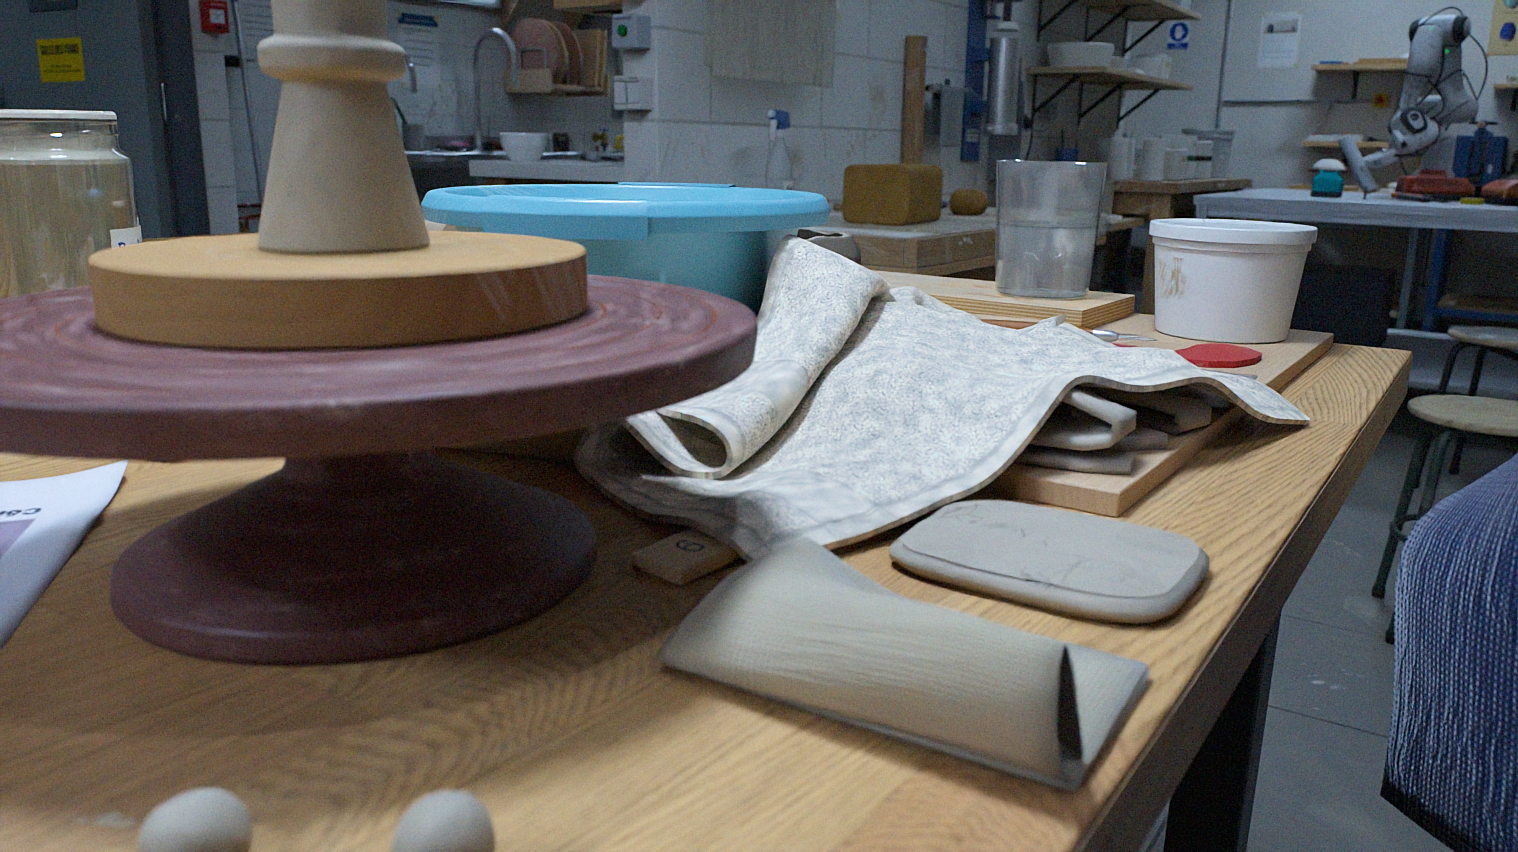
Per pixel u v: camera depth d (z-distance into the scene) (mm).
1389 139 6043
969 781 285
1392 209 3664
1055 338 767
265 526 374
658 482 518
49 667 336
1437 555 505
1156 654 359
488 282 347
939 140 3677
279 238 372
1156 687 337
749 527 434
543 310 369
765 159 2878
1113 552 421
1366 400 736
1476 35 5729
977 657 279
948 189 3787
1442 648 499
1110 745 304
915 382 554
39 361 304
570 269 383
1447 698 499
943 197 3765
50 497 489
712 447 557
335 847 254
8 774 279
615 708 319
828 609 313
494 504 409
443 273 336
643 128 2533
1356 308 4261
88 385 276
